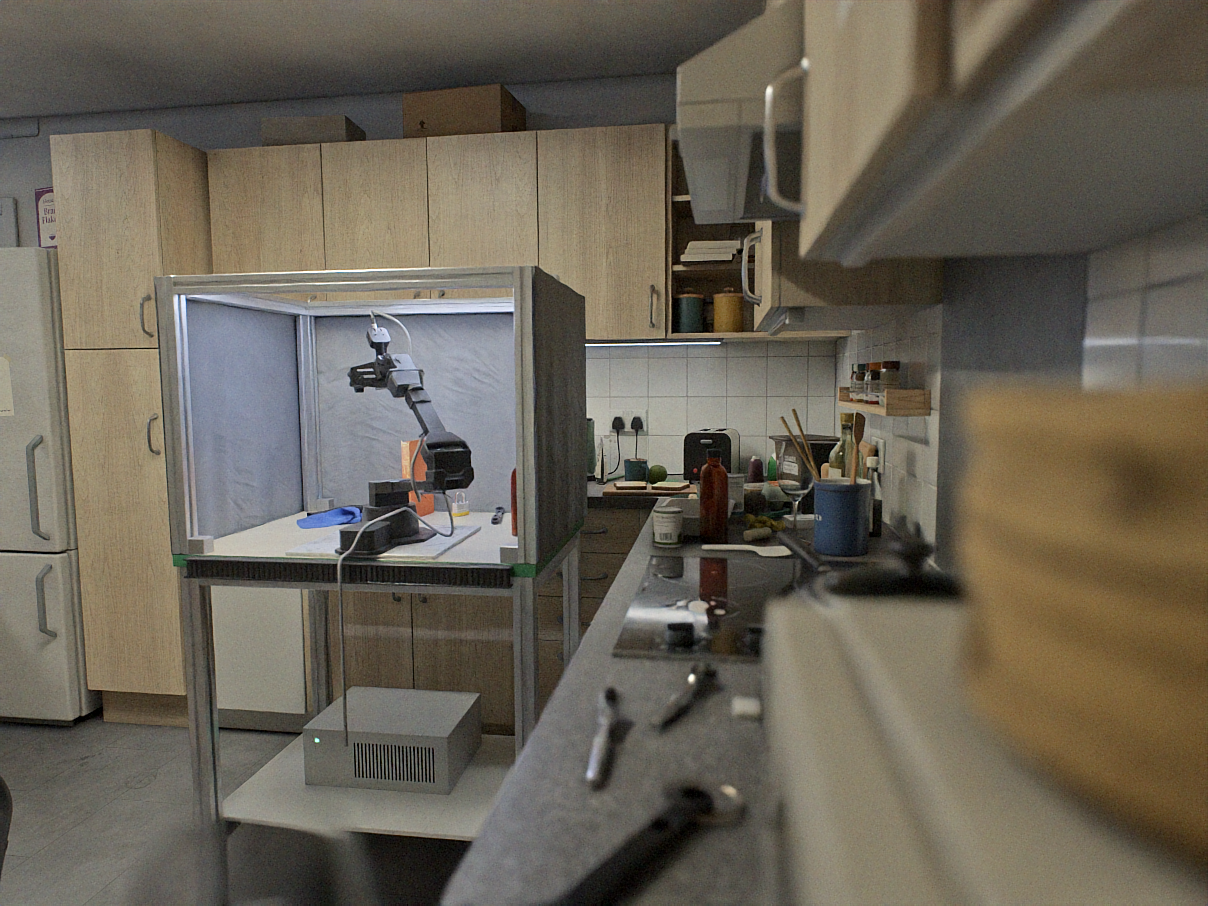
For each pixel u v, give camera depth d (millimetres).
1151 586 165
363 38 2586
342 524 2117
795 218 1490
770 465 2687
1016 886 161
